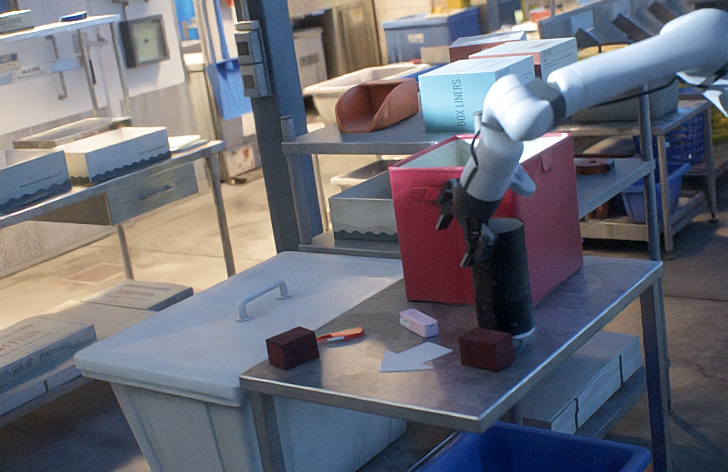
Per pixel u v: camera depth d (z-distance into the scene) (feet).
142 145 12.947
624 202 15.990
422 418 5.514
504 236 6.027
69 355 12.662
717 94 5.531
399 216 6.897
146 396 7.221
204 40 24.226
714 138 19.606
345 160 25.774
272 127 12.774
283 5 12.586
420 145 8.204
